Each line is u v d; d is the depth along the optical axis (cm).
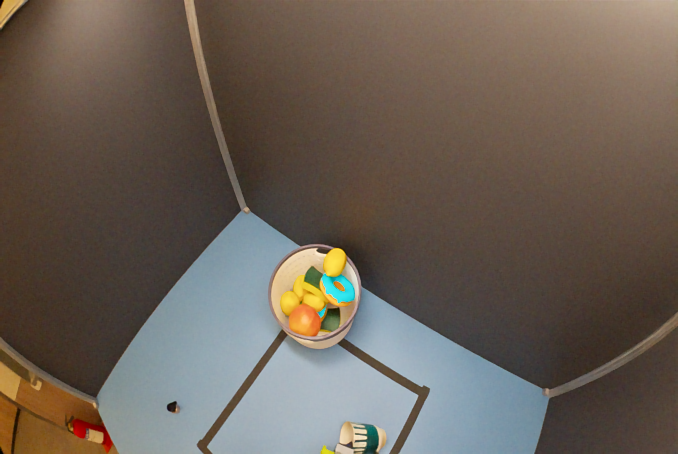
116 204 46.5
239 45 44.2
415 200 45.6
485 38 22.7
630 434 16.3
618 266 25.2
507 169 31.4
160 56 42.5
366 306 75.8
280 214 81.4
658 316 20.4
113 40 28.6
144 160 51.0
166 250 68.1
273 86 47.2
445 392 60.5
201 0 39.8
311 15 32.6
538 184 29.4
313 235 76.8
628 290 25.0
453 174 37.6
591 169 22.6
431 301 62.6
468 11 21.8
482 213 38.5
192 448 45.9
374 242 61.0
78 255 37.3
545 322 42.7
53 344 28.3
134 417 45.8
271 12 35.3
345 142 46.5
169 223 66.2
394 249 58.2
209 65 53.9
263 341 67.7
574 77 18.4
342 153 48.8
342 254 61.3
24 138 14.5
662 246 17.0
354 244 66.6
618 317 28.6
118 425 41.8
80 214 36.1
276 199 76.6
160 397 52.4
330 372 63.9
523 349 52.2
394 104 36.0
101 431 76.8
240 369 62.2
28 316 19.7
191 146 64.2
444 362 65.6
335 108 42.7
